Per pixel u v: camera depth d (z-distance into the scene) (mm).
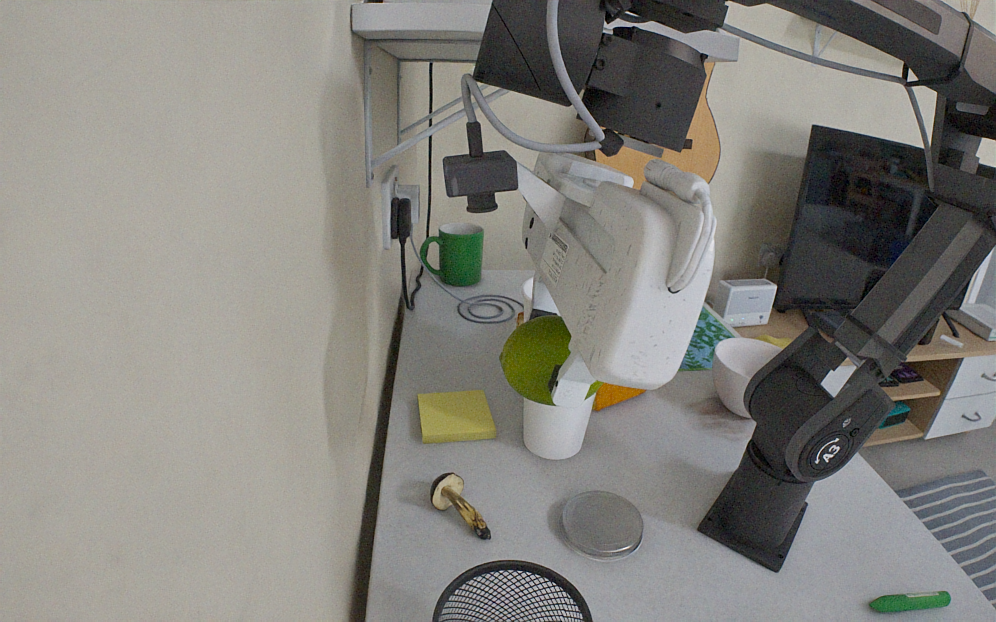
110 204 91
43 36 63
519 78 222
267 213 195
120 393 96
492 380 608
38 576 63
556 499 432
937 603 284
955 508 1228
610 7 232
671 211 189
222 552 141
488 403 564
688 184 178
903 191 1253
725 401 545
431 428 503
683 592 338
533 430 475
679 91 216
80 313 82
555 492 440
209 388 142
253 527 170
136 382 102
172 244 119
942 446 1529
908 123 1377
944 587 305
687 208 178
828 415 294
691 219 174
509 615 324
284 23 195
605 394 550
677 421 539
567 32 204
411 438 503
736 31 251
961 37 200
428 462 471
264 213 191
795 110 1350
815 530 384
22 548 61
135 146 99
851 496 419
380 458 567
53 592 66
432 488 403
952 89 228
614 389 556
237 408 164
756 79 1305
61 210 75
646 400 577
